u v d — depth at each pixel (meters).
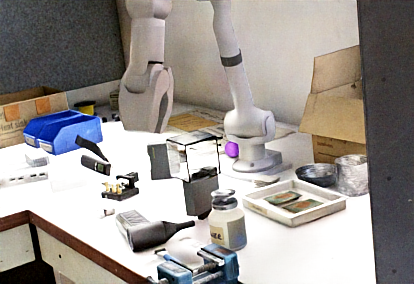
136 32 1.441
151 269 1.365
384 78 1.000
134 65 1.444
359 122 1.639
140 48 1.437
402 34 0.981
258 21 2.247
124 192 1.759
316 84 1.781
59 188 1.875
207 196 1.568
